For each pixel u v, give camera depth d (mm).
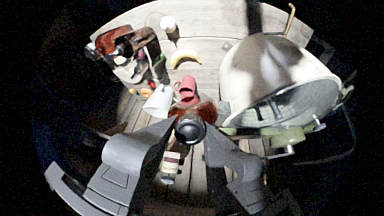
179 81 446
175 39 277
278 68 99
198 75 422
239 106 150
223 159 52
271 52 118
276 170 346
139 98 661
